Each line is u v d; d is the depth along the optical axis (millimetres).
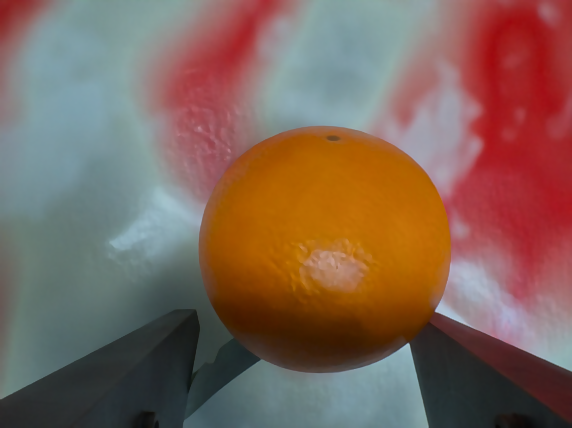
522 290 170
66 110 144
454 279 166
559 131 169
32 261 144
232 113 151
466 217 165
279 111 153
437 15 160
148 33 146
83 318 147
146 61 146
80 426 60
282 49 152
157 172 149
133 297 149
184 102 149
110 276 148
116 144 146
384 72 158
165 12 146
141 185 148
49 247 145
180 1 147
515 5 164
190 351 128
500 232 168
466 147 164
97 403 66
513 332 170
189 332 127
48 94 143
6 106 141
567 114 169
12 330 144
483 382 85
